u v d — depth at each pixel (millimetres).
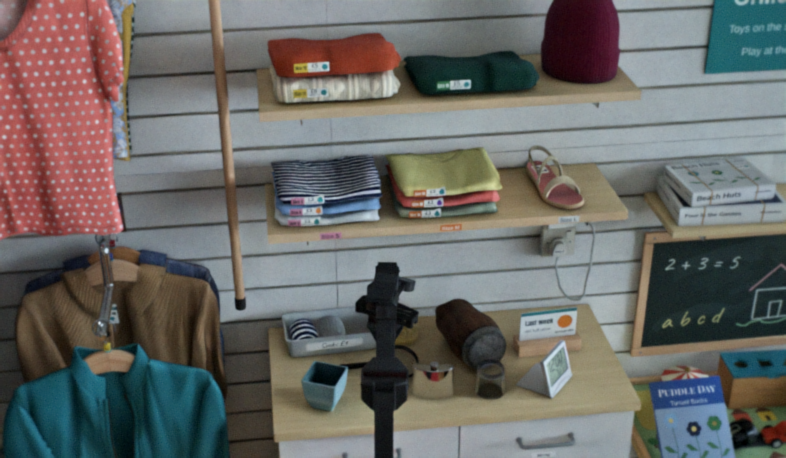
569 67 2426
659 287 2982
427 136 2703
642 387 3106
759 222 2683
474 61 2427
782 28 2657
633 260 2955
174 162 2641
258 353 2939
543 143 2738
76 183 2250
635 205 2858
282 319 2821
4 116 2166
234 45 2518
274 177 2609
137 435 2587
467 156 2649
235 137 2629
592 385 2658
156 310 2677
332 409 2567
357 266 2845
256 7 2482
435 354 2779
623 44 2635
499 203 2585
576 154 2764
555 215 2526
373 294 2431
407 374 2312
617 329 3046
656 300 3002
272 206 2585
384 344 2363
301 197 2451
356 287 2875
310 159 2681
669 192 2726
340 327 2795
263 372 2971
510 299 2953
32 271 2750
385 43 2343
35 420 2528
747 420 2873
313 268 2832
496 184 2502
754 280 3009
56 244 2708
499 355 2696
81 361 2473
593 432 2640
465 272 2908
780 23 2650
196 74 2553
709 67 2684
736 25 2639
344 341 2766
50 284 2620
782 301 3056
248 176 2683
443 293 2918
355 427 2530
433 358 2764
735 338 3099
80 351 2476
